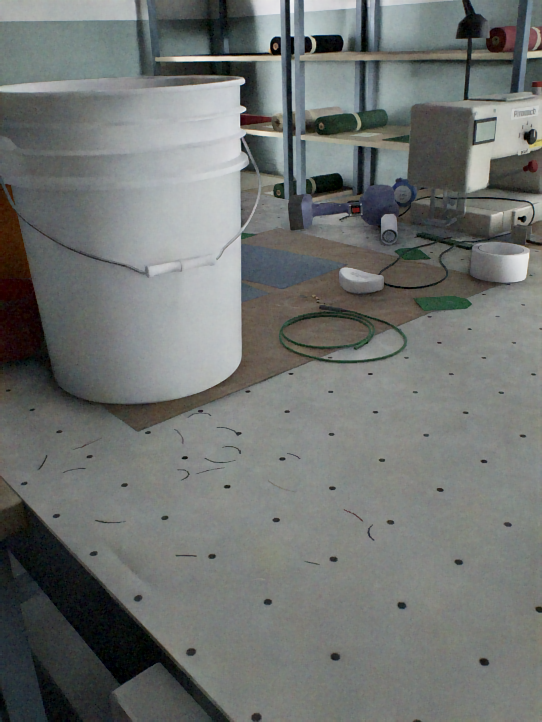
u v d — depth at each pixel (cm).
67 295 82.6
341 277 124.5
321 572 59.5
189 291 83.4
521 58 253.0
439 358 98.0
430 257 142.5
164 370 86.1
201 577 59.4
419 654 51.3
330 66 393.4
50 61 400.4
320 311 115.9
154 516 67.3
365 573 59.2
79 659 153.2
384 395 88.4
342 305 118.2
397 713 46.8
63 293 82.8
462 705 47.2
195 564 60.9
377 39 363.5
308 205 162.5
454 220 155.9
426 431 80.0
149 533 65.0
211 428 82.3
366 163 389.7
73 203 76.6
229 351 92.3
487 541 62.4
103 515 67.7
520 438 78.0
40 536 69.7
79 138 73.2
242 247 152.6
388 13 354.8
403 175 377.3
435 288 124.6
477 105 145.1
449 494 68.9
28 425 84.4
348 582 58.3
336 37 370.2
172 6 439.0
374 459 75.1
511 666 50.0
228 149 82.0
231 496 69.8
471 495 68.7
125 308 81.7
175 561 61.3
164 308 82.7
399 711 47.0
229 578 59.2
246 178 443.2
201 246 82.3
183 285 82.7
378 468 73.5
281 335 107.1
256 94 445.9
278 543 63.1
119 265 78.1
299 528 64.9
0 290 105.1
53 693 121.3
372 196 159.9
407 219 172.6
